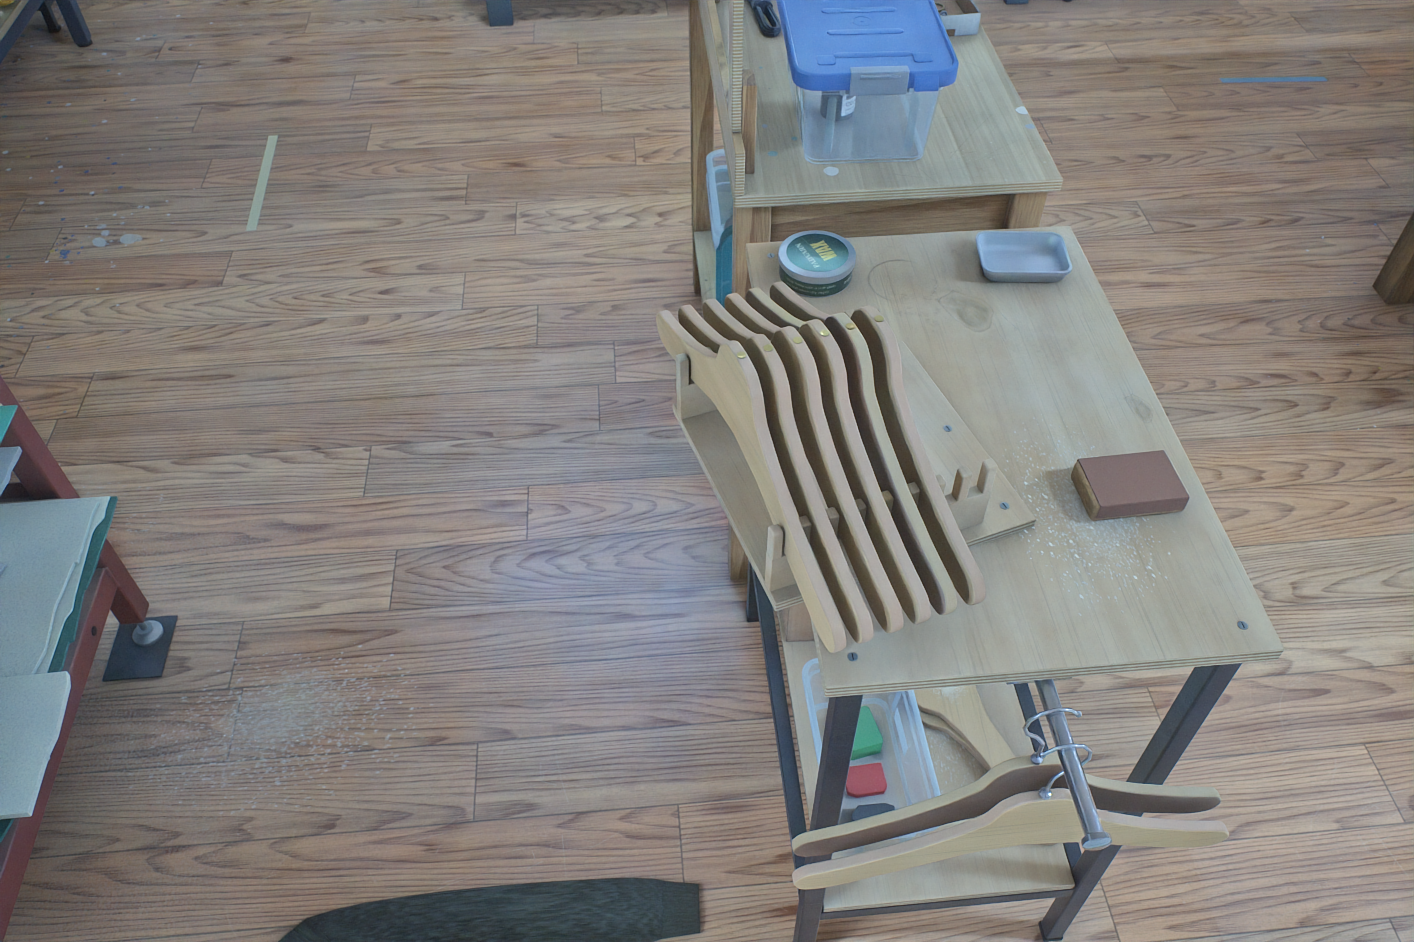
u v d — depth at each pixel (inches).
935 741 60.19
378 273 99.53
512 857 63.82
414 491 82.34
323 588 76.46
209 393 89.28
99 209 106.12
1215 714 69.95
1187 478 43.32
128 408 88.15
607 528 80.00
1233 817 65.40
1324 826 65.01
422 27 130.30
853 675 37.42
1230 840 64.46
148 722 69.57
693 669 72.18
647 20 131.39
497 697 70.79
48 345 93.15
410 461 84.34
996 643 38.27
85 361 91.82
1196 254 101.40
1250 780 66.96
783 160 55.28
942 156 55.53
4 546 59.01
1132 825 41.70
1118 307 96.39
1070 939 60.73
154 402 88.60
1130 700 70.63
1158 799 43.43
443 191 108.01
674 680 71.63
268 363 91.64
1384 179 109.51
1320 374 90.77
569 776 67.18
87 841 64.40
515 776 67.18
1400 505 81.42
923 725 60.84
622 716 69.89
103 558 66.78
